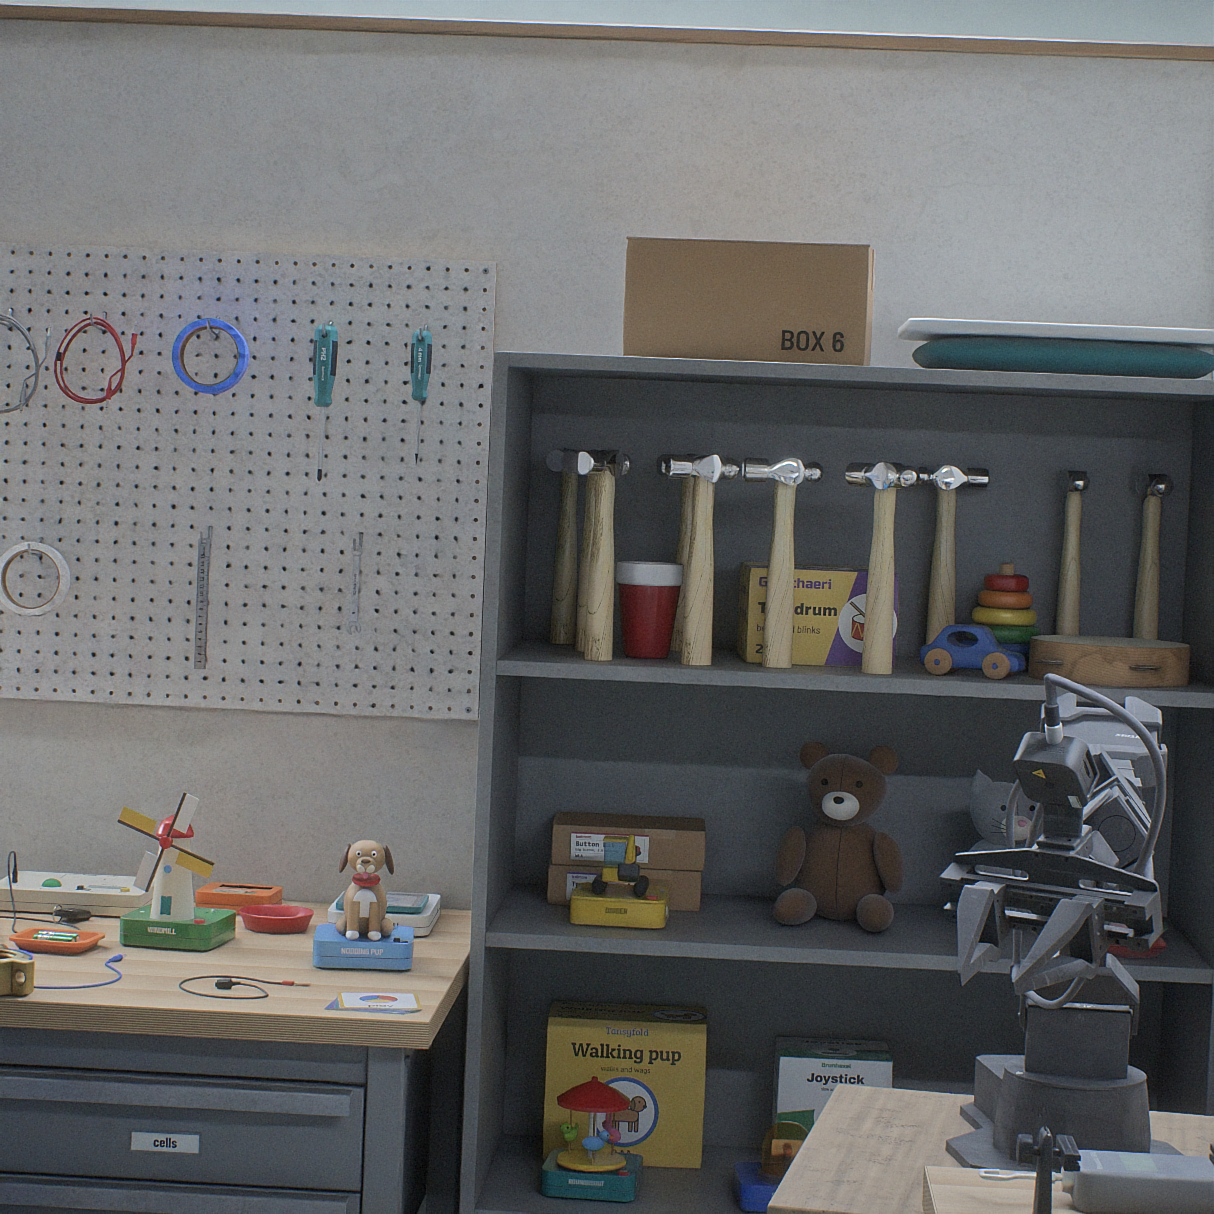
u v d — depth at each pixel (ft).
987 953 6.224
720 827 12.460
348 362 12.479
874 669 11.300
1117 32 20.120
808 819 12.437
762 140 12.329
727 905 12.177
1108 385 11.007
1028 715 12.361
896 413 12.322
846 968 12.463
